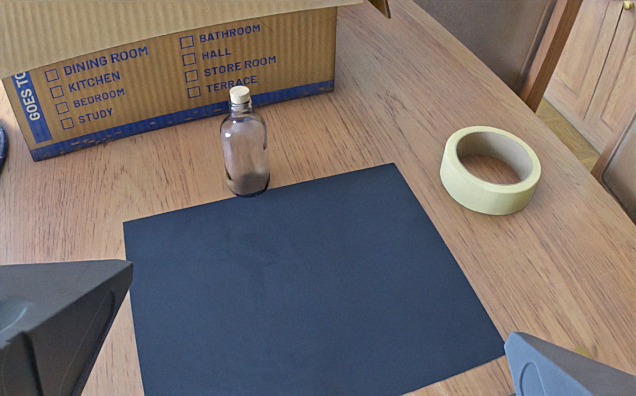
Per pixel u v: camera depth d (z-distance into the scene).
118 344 0.345
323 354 0.345
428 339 0.353
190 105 0.515
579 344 0.345
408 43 0.664
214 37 0.469
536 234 0.426
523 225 0.433
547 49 0.608
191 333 0.354
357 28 0.691
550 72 0.640
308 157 0.492
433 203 0.451
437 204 0.450
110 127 0.495
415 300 0.377
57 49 0.345
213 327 0.358
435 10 0.815
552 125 1.795
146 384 0.323
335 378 0.332
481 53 0.722
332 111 0.546
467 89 0.587
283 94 0.549
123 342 0.346
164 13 0.366
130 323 0.358
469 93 0.580
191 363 0.337
